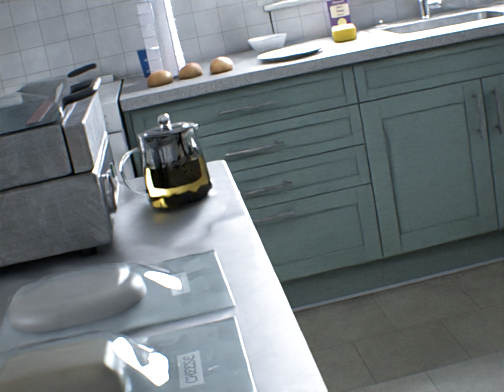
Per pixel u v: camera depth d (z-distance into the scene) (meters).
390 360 2.556
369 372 2.511
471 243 3.086
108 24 3.228
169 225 1.264
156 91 2.719
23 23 3.185
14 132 1.130
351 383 2.469
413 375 2.437
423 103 2.865
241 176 2.849
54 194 1.150
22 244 1.161
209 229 1.206
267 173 2.857
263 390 0.724
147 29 2.902
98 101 1.430
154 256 1.136
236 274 1.011
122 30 3.240
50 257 1.223
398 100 2.851
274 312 0.881
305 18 3.316
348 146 2.869
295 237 2.934
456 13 3.289
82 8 3.200
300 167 2.866
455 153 2.931
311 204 2.903
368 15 3.343
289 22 3.312
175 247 1.157
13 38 3.194
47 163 1.138
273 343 0.810
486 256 3.107
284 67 2.736
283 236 2.927
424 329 2.709
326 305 3.054
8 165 1.132
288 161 2.856
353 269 3.052
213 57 3.310
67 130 1.131
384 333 2.742
